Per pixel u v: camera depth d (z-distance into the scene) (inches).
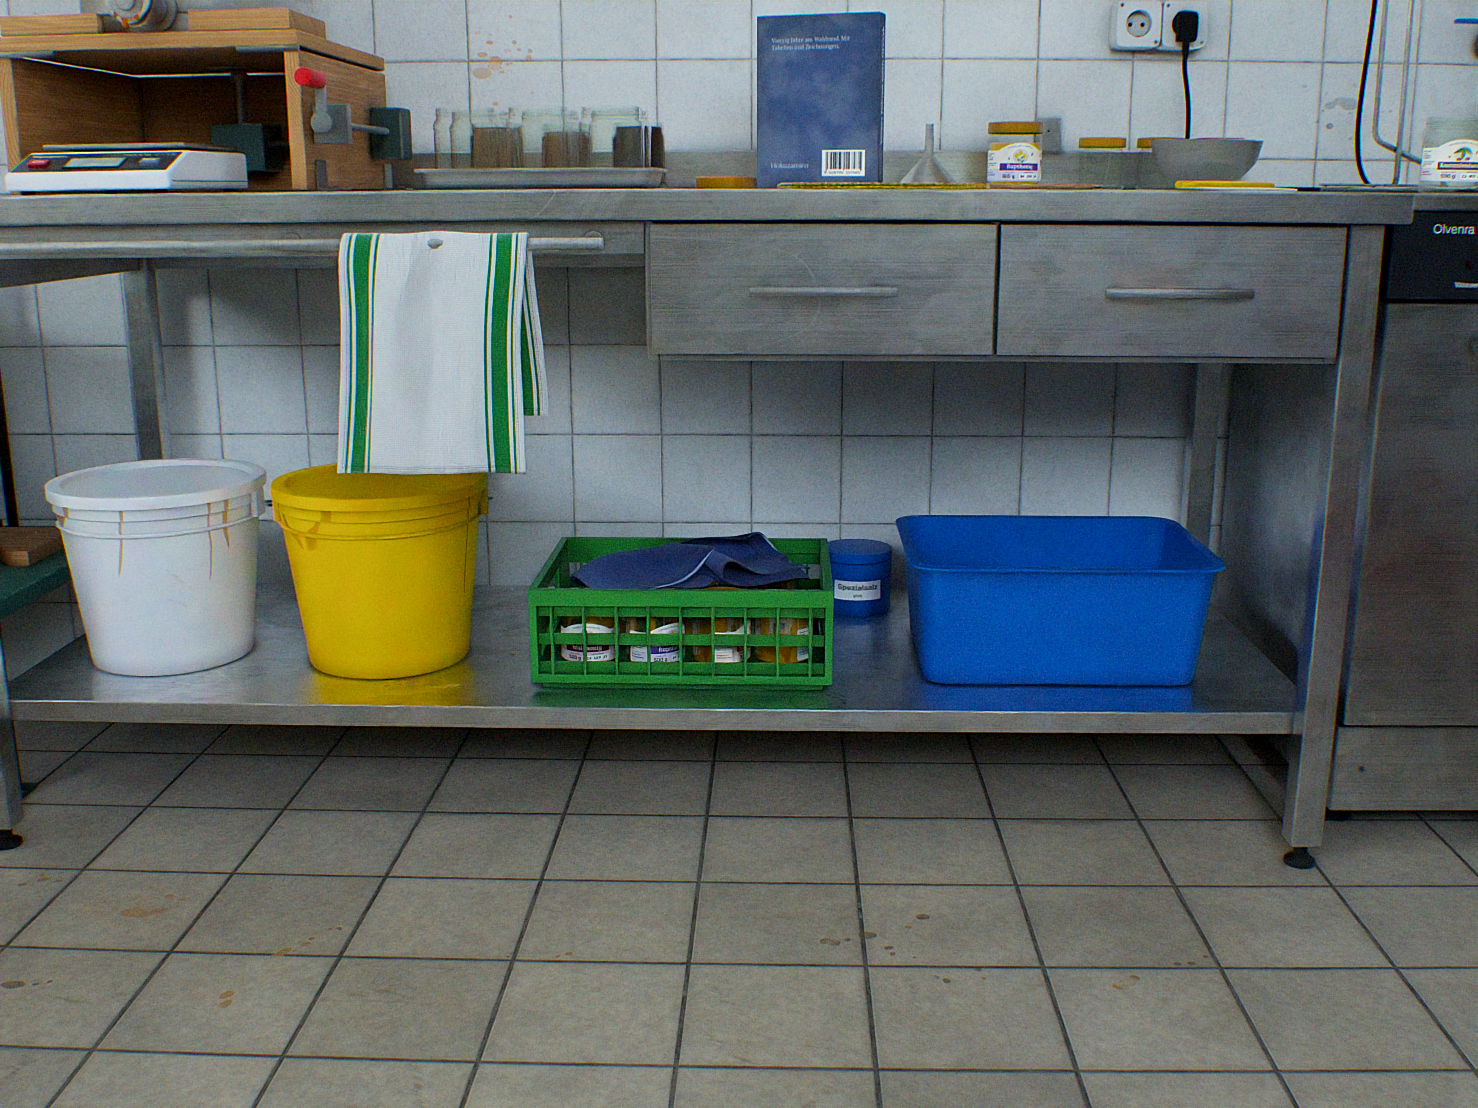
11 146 72.58
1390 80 88.43
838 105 73.55
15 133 72.42
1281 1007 60.42
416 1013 60.27
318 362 94.75
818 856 74.69
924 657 77.00
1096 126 89.68
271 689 76.16
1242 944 65.60
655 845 75.97
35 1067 56.09
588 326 93.66
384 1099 54.44
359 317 64.45
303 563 76.68
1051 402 93.96
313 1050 57.55
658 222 67.03
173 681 77.36
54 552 88.47
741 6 88.60
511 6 88.99
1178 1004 60.77
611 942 66.11
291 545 77.21
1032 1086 55.24
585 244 63.63
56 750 88.52
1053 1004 60.89
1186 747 89.04
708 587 78.96
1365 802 74.84
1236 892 70.52
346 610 76.36
